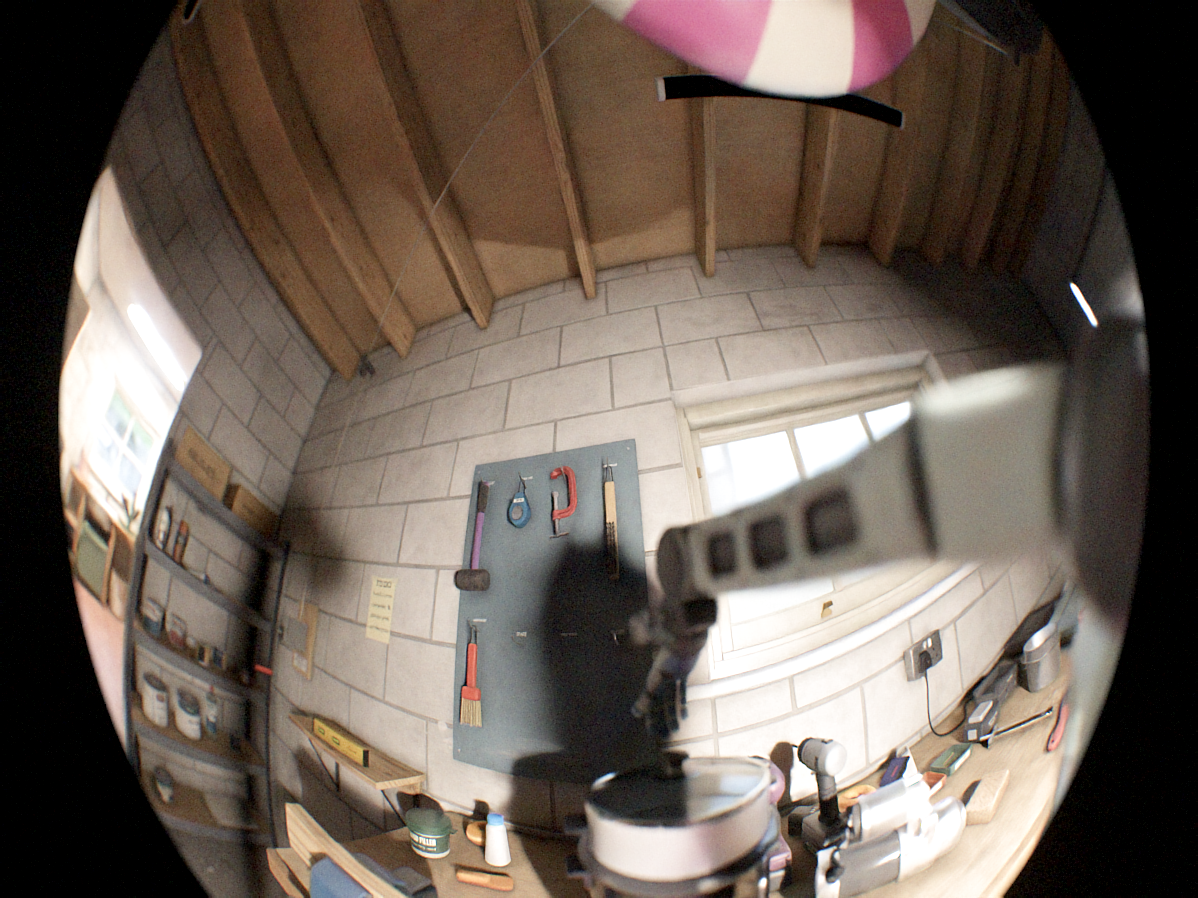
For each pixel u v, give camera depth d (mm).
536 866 395
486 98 960
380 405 1507
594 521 958
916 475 111
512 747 666
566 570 900
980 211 859
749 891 153
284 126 594
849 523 162
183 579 383
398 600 948
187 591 464
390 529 1104
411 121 873
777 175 1211
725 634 829
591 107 1041
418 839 338
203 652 399
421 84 845
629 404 1162
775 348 1152
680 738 633
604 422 1145
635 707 382
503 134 1085
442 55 782
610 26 799
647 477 1011
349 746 525
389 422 1416
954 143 684
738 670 751
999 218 840
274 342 1316
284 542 1197
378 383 1618
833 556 163
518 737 680
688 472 1080
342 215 1086
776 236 1449
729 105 1008
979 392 77
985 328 917
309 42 468
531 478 1074
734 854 182
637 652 754
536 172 1229
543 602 865
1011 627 339
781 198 1293
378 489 1220
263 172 769
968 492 80
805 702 591
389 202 1187
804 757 401
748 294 1332
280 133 597
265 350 1239
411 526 1092
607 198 1342
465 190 1238
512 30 774
